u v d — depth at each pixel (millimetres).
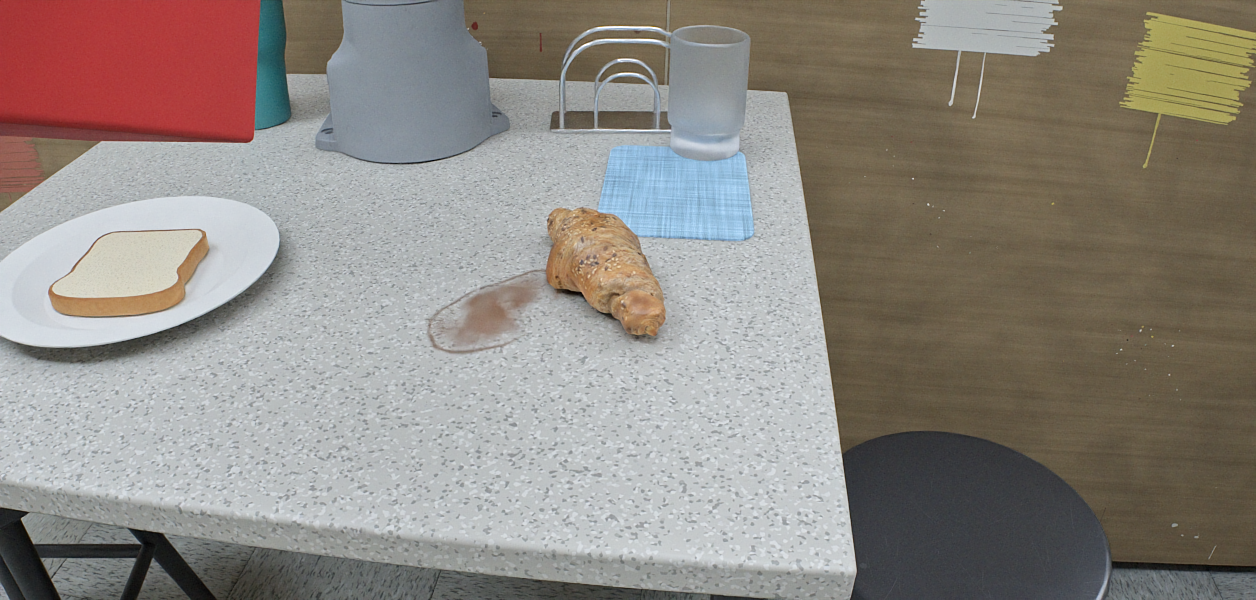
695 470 486
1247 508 1286
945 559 821
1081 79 999
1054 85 1007
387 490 466
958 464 933
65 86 113
